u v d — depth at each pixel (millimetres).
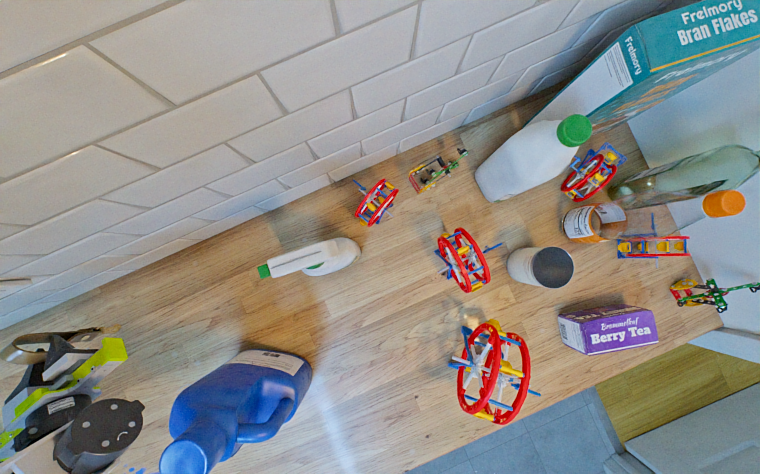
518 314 628
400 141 568
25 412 342
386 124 461
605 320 551
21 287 430
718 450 1287
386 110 417
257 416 484
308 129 374
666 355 1526
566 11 368
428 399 621
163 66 207
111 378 621
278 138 364
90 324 625
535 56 458
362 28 254
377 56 296
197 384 441
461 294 629
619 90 395
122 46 183
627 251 588
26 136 213
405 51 308
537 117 575
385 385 622
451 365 600
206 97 253
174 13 178
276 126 337
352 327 626
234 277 629
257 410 483
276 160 418
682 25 352
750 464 1193
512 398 621
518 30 363
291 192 575
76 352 382
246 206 542
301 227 633
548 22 375
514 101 629
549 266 596
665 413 1516
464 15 293
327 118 369
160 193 369
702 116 513
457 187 637
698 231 600
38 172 251
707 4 354
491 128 641
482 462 1505
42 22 154
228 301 627
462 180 637
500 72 458
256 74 253
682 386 1521
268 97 285
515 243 633
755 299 554
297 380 529
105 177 294
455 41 332
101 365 363
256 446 617
